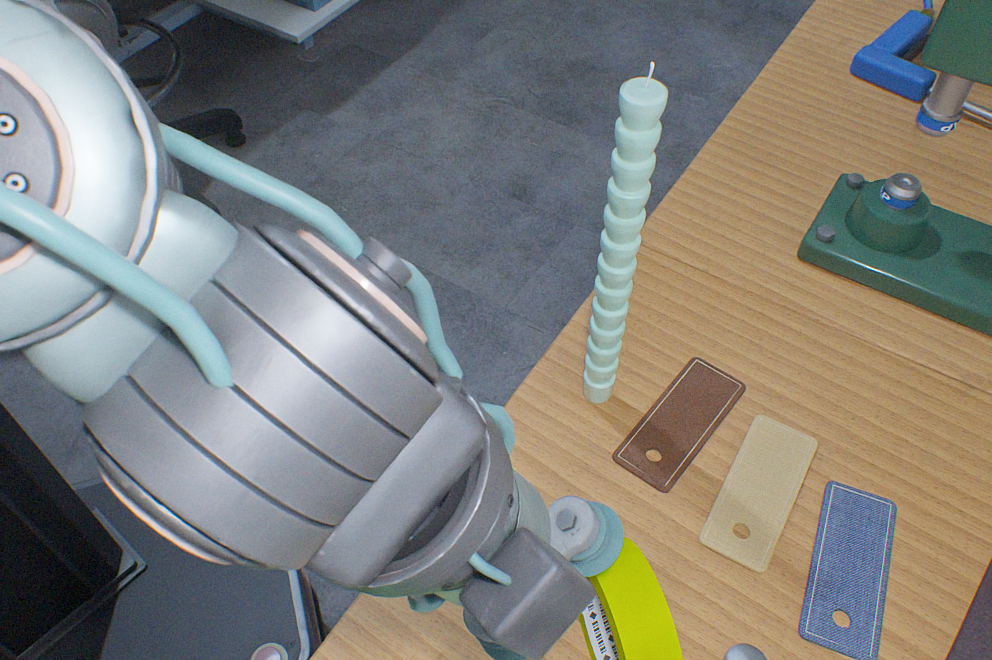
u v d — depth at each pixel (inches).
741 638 18.81
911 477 21.38
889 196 24.63
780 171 28.92
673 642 15.59
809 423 22.41
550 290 70.84
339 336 7.11
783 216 27.49
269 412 7.01
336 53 93.35
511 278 71.73
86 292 6.47
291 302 7.08
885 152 29.55
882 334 24.34
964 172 28.86
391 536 9.09
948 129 22.42
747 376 23.40
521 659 13.60
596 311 19.96
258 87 89.33
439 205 77.56
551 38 95.14
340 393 7.19
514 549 10.41
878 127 30.45
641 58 92.57
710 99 87.77
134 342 7.19
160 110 86.83
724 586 19.57
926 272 24.71
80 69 6.26
